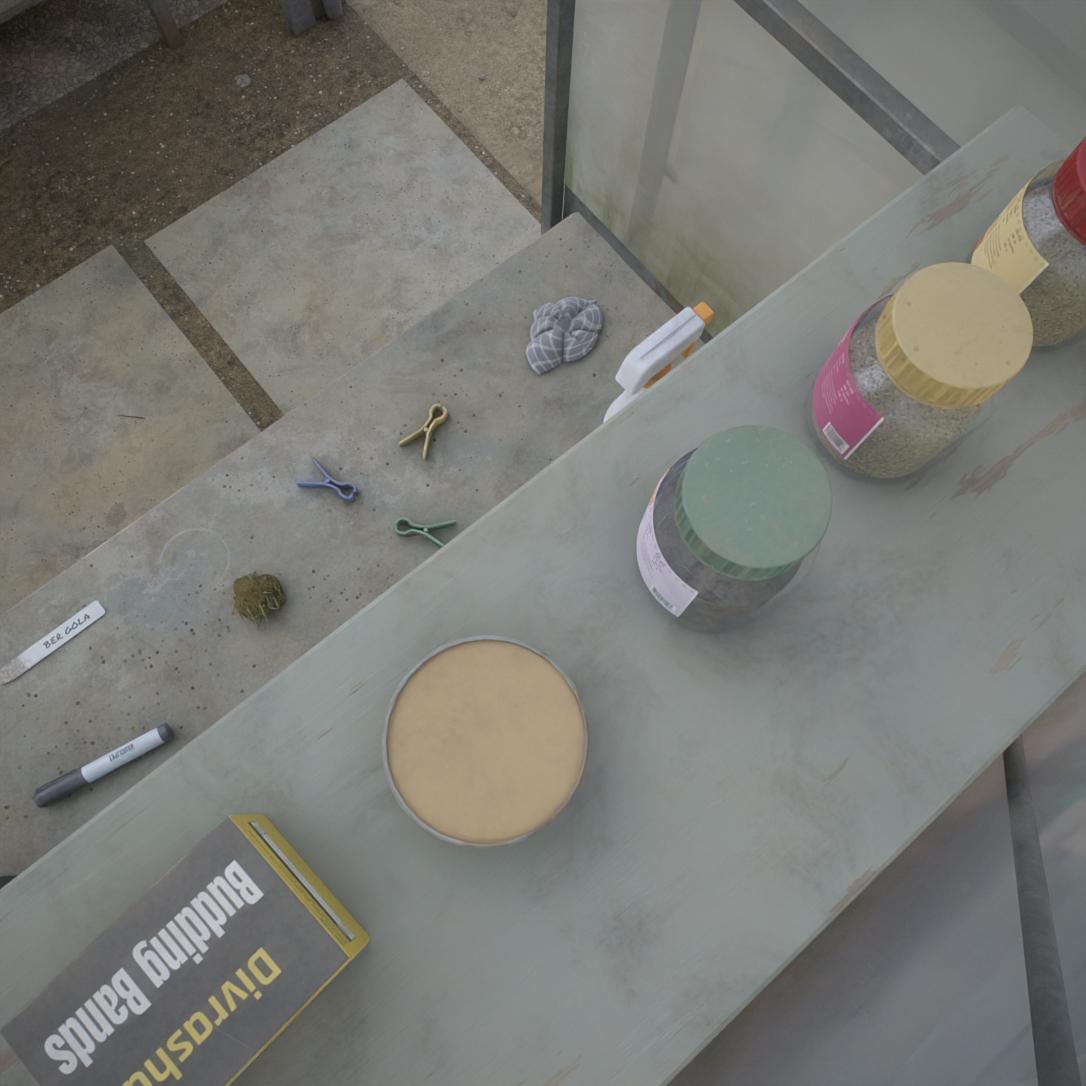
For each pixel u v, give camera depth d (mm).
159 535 943
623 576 440
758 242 1236
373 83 2060
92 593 924
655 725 420
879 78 891
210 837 353
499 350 1016
